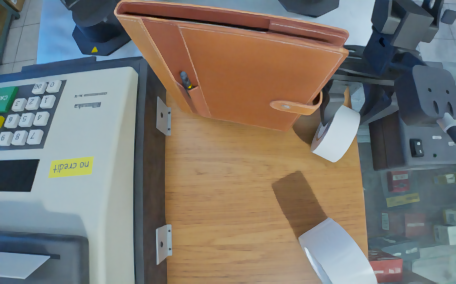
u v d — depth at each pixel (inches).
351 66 9.55
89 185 8.93
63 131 10.11
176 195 15.04
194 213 14.79
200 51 7.93
